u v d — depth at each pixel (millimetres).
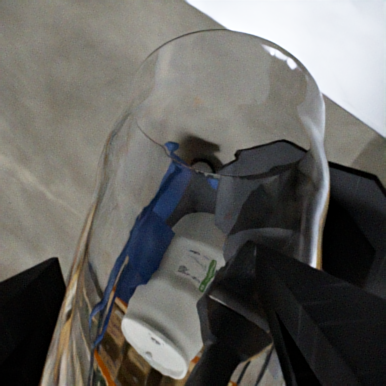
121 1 1489
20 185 2332
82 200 2167
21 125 2065
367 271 427
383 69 360
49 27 1680
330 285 85
